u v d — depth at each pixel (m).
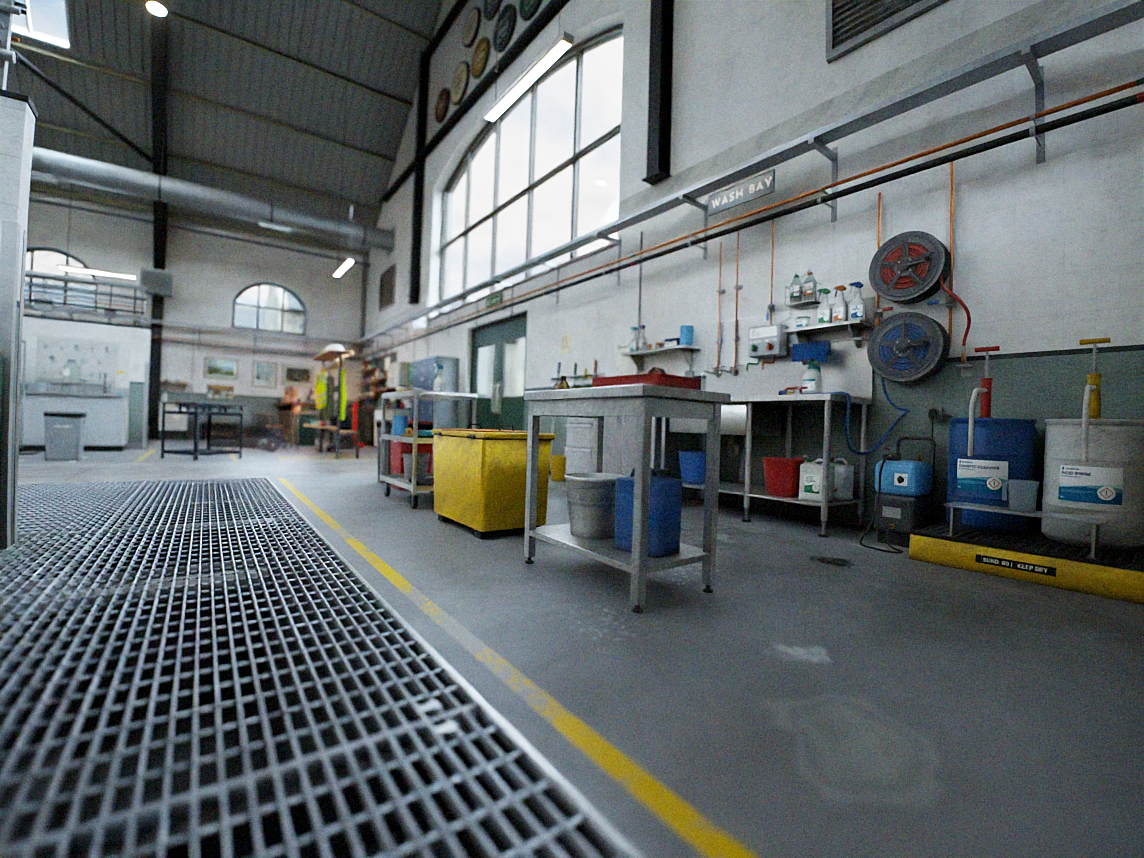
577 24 6.326
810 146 3.552
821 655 1.427
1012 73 2.800
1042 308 2.698
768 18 4.110
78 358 7.685
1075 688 1.235
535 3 7.071
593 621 1.643
